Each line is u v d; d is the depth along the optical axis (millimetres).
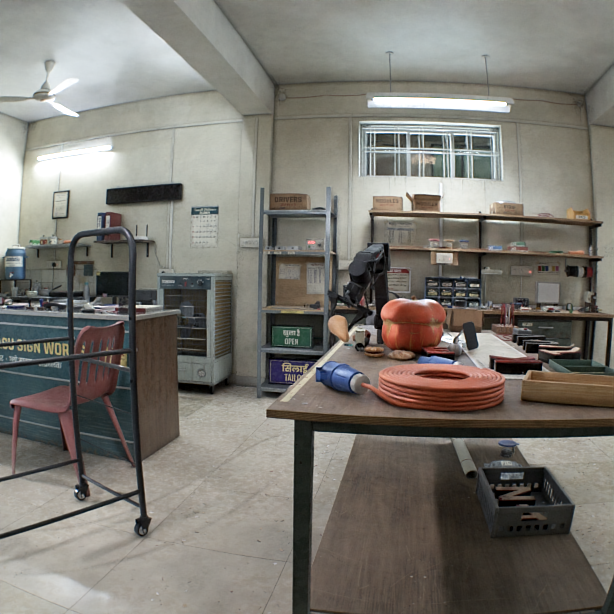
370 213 4381
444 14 3114
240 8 3156
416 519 1700
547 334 3874
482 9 2955
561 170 4320
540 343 1905
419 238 4618
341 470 2751
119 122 5114
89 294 4927
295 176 4794
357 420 1018
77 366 2218
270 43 3785
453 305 4467
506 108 3835
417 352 1872
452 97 3754
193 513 2128
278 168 4820
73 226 5283
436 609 1134
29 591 1314
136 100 5049
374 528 1640
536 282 4356
